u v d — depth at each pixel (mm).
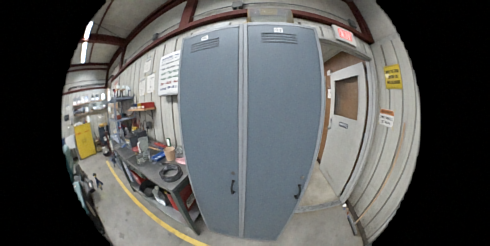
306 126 447
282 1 657
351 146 1036
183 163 862
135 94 1293
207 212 710
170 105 1122
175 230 694
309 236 595
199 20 818
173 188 550
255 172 539
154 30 1033
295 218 934
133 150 900
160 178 610
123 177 1186
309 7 575
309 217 881
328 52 1427
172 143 1212
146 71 1151
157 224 670
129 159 713
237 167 555
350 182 865
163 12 920
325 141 2016
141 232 415
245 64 459
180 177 667
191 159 617
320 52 369
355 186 791
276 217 575
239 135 522
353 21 417
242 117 504
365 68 701
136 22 925
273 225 598
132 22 838
